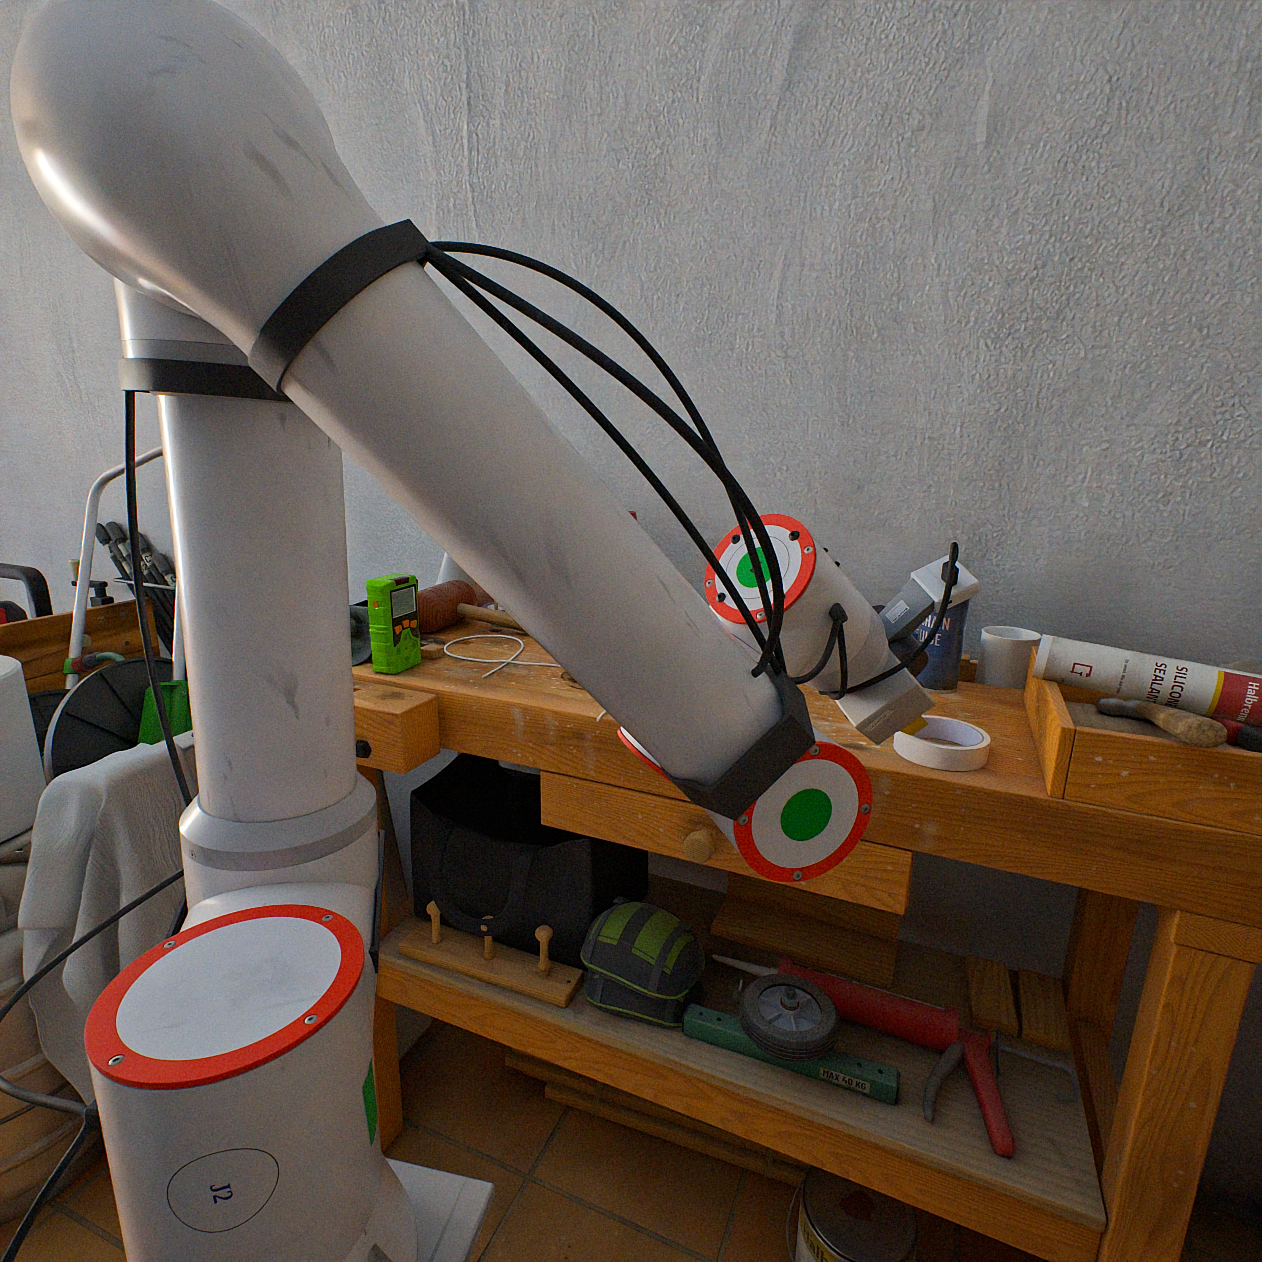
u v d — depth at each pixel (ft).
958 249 3.415
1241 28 2.908
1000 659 3.329
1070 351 3.350
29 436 6.395
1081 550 3.501
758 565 1.254
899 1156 2.867
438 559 5.003
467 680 3.251
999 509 3.606
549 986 3.455
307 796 1.464
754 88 3.586
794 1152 3.060
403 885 4.712
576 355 4.268
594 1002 3.400
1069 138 3.173
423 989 3.732
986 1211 2.776
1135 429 3.319
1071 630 3.600
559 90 3.954
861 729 1.878
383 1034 3.981
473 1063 4.696
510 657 3.593
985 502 3.621
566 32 3.876
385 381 0.907
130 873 3.152
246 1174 1.064
